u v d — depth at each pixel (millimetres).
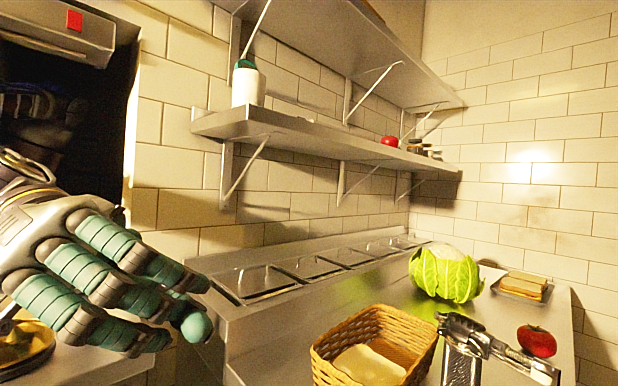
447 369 366
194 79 627
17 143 860
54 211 269
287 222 867
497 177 1241
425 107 1338
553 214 1096
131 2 530
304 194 915
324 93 955
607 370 973
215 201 684
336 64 926
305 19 682
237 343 472
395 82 1048
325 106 964
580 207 1040
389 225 1378
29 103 787
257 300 536
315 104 926
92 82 4044
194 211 646
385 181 1318
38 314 239
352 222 1134
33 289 246
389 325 555
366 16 658
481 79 1305
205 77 645
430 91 1117
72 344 235
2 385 289
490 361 510
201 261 653
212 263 674
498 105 1249
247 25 717
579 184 1045
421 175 1502
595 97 1023
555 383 279
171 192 606
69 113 947
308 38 771
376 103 1211
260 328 507
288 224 870
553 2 1122
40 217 266
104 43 496
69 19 456
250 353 485
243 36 711
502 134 1234
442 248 817
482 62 1304
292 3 624
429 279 770
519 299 810
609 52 1001
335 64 927
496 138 1250
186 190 630
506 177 1216
